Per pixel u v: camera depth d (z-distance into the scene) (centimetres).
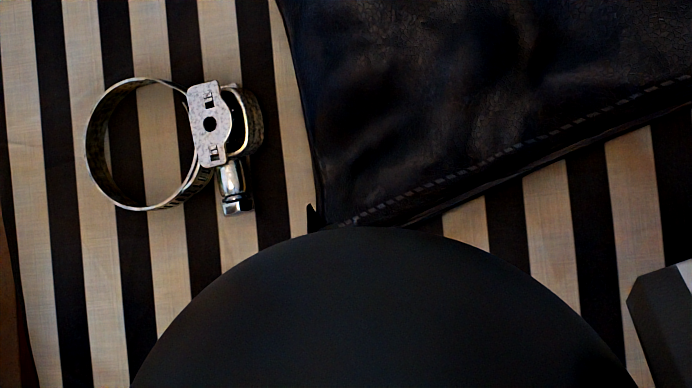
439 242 11.4
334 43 38.3
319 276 10.4
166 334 11.0
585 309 39.5
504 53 37.4
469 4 37.4
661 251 38.7
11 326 53.4
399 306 10.0
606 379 10.8
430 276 10.5
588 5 35.9
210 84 42.0
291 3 38.9
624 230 39.1
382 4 37.3
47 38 46.1
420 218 39.3
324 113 38.6
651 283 11.6
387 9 37.4
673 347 10.3
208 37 44.0
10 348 53.4
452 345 9.8
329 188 39.8
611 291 39.2
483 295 10.5
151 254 44.8
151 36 44.8
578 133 37.3
